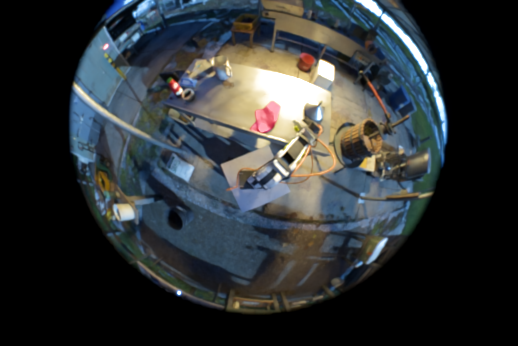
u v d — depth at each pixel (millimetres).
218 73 942
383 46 4032
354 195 1435
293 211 1398
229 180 779
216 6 3753
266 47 2453
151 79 2128
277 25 1750
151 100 1920
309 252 1105
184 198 1393
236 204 1423
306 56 2116
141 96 1963
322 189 1503
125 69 2193
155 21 4014
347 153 1116
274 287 742
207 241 1166
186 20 3276
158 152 1592
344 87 2170
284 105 960
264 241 1223
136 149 1557
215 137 1729
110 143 1512
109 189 986
